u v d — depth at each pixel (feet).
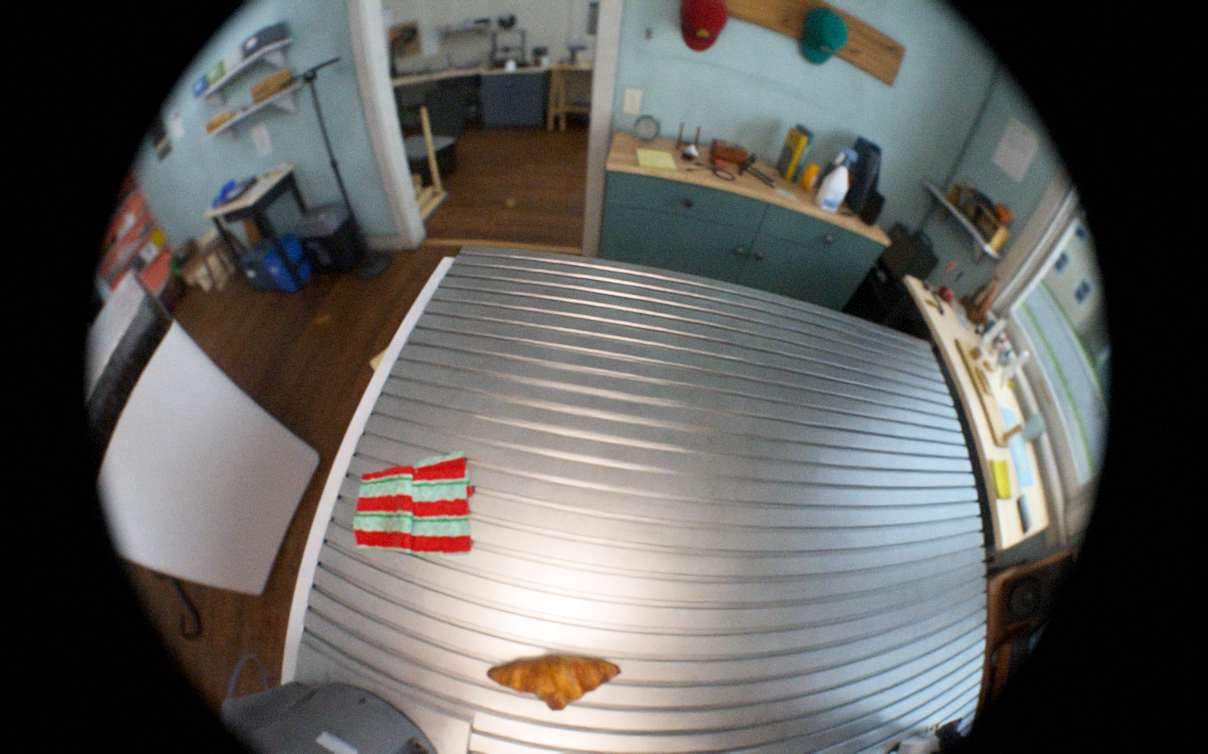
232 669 1.640
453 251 6.192
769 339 2.147
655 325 2.087
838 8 1.866
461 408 1.691
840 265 3.876
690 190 3.501
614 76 3.445
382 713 0.739
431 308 2.053
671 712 0.967
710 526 1.483
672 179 3.426
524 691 0.928
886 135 3.134
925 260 3.636
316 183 4.787
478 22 7.631
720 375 1.952
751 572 1.325
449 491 1.402
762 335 2.130
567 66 8.390
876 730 0.730
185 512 1.512
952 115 2.286
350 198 5.178
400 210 5.419
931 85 2.118
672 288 2.289
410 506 1.306
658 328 2.076
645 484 1.546
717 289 2.343
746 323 2.167
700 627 1.188
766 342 2.090
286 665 0.803
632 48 3.117
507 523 1.436
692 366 1.936
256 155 3.903
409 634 1.088
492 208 7.131
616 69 3.394
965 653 0.836
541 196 7.510
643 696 1.011
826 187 3.185
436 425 1.625
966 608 1.028
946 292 2.738
